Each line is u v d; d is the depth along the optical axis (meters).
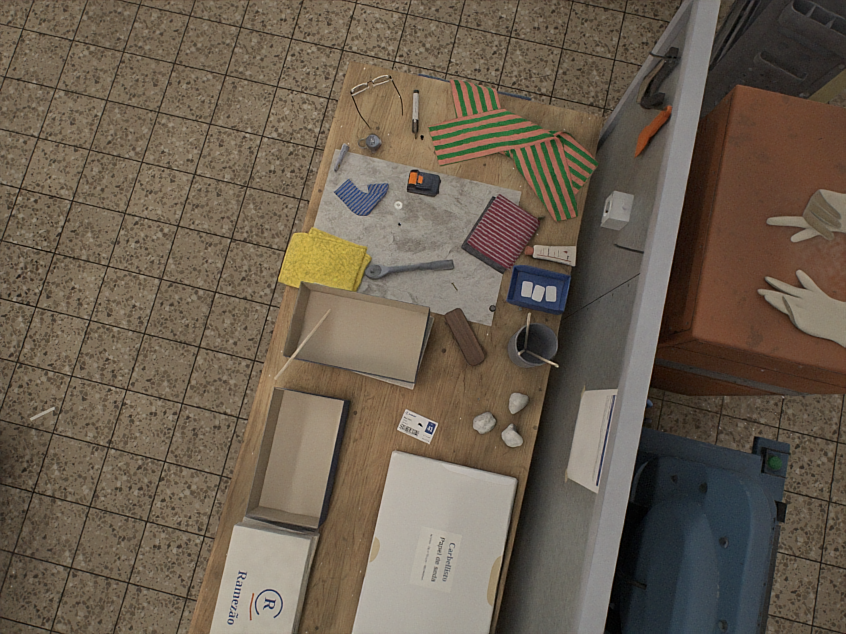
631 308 1.217
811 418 2.495
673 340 1.395
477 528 1.574
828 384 1.440
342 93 1.796
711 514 1.148
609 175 1.729
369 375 1.549
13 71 2.737
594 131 1.776
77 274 2.594
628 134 1.613
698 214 1.403
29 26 2.770
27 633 2.377
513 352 1.573
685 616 1.087
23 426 2.498
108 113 2.705
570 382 1.597
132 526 2.437
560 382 1.721
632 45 2.748
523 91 2.716
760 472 1.784
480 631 1.536
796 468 2.464
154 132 2.691
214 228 2.623
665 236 1.119
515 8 2.778
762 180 1.344
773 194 1.339
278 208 2.636
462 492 1.587
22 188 2.653
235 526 1.495
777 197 1.338
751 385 1.752
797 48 1.896
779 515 1.519
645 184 1.332
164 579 2.406
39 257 2.606
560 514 1.381
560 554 1.303
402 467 1.598
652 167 1.309
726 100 1.403
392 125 1.780
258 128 2.692
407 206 1.741
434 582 1.554
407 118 1.783
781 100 1.373
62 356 2.541
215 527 2.435
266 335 2.552
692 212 1.443
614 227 1.453
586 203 1.981
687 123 1.153
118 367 2.533
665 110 1.250
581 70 2.731
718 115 1.439
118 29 2.767
